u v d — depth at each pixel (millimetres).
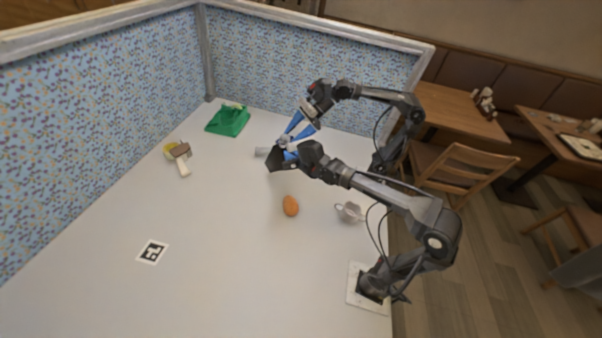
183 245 770
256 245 808
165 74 1002
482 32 2288
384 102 802
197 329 622
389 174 2238
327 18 2507
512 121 2495
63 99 647
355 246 864
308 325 667
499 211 2115
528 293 1602
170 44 983
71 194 741
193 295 675
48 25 560
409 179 2232
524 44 2278
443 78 2511
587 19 2059
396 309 1401
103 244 735
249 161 1085
